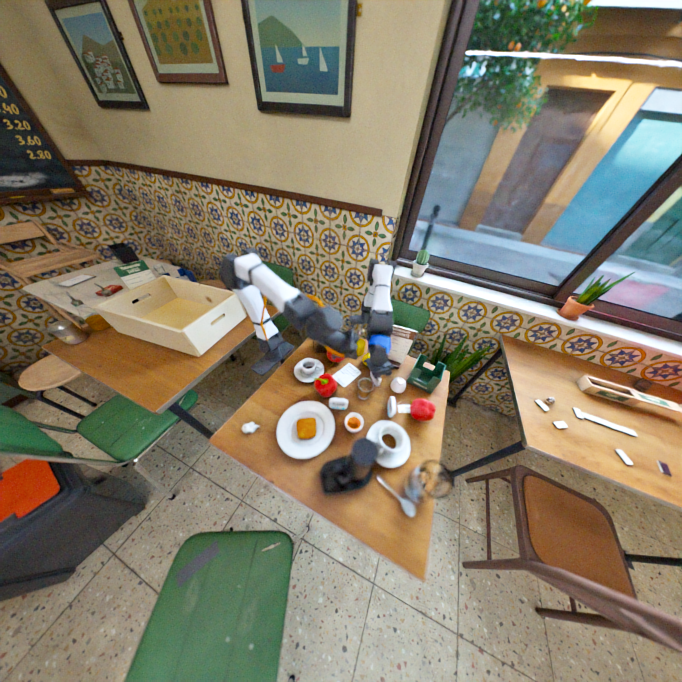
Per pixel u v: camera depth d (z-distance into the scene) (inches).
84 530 30.82
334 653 29.60
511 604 34.82
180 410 29.38
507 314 42.83
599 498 48.37
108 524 34.09
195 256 71.87
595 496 48.61
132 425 33.53
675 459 27.14
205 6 28.94
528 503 31.12
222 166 45.73
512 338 43.79
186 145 45.65
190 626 20.26
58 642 27.45
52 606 29.54
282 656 28.94
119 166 57.08
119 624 29.22
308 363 31.37
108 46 37.58
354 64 28.02
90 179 56.92
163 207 61.84
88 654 27.12
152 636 19.68
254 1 27.17
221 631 20.31
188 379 28.40
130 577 32.56
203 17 30.13
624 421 30.90
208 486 42.48
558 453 26.13
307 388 29.36
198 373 29.28
